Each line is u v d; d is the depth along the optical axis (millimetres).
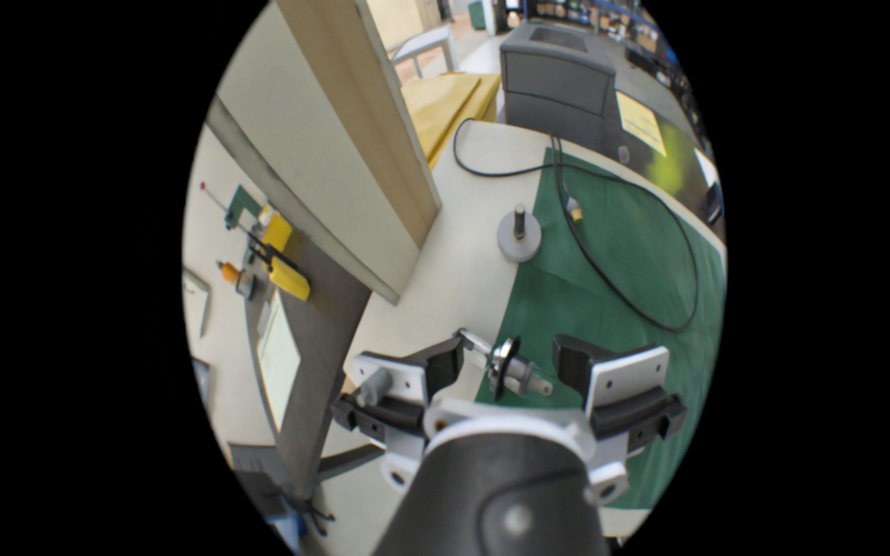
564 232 171
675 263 114
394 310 191
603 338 126
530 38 201
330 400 280
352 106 91
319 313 352
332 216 103
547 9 3608
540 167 202
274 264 293
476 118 463
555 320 146
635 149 265
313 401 280
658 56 1916
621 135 287
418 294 190
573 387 92
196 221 359
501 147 235
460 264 190
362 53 81
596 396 51
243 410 744
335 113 83
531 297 159
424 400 72
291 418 275
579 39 185
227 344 663
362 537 706
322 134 81
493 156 232
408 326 181
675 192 201
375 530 735
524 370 110
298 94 59
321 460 304
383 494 854
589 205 172
